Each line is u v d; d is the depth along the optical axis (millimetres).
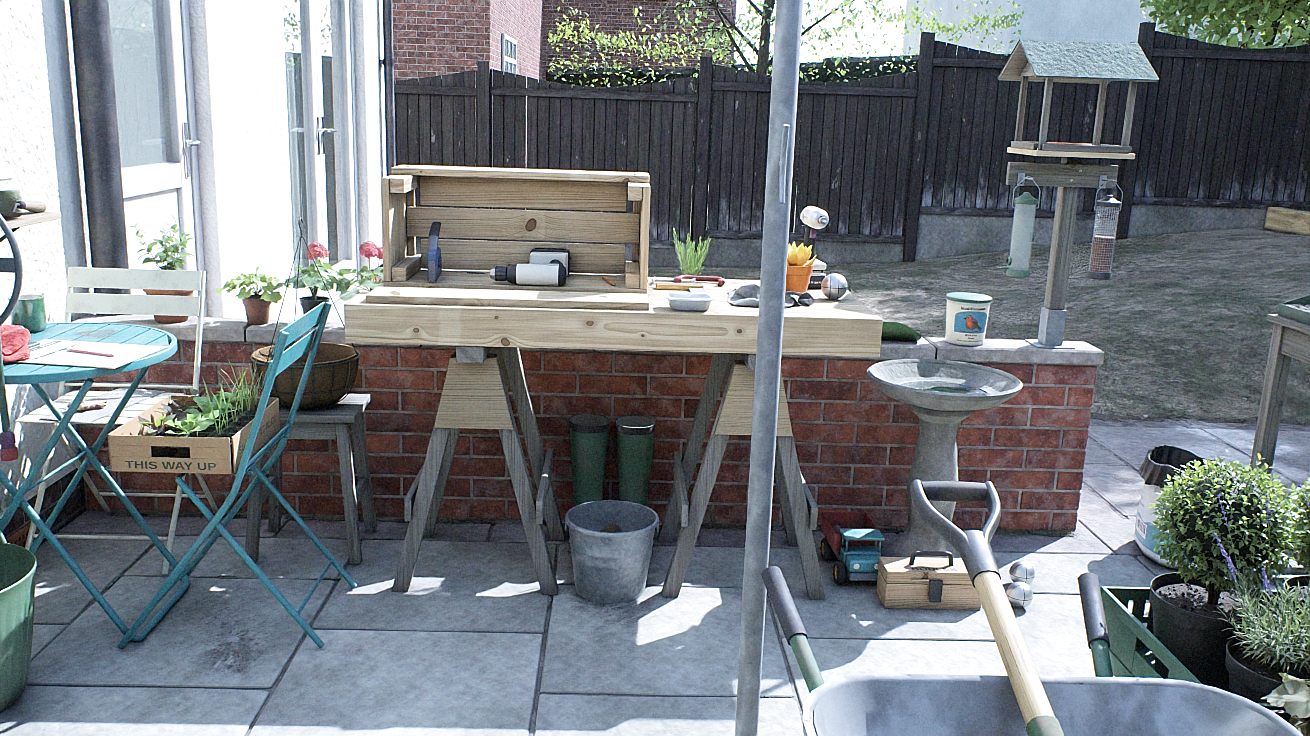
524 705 2529
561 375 3530
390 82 7842
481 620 2933
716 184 9879
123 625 2717
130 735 2358
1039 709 1409
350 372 3208
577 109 9691
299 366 3092
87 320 3478
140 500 3589
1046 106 3305
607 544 2994
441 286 3045
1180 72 9761
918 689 1483
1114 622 1906
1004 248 10079
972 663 2794
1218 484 1782
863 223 9996
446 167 3181
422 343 2834
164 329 3448
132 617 2882
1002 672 2754
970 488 1792
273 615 2921
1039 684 1447
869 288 8774
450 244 3249
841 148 9836
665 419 3578
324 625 2875
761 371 1852
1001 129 9833
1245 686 1655
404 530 3525
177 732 2375
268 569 3204
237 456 2647
